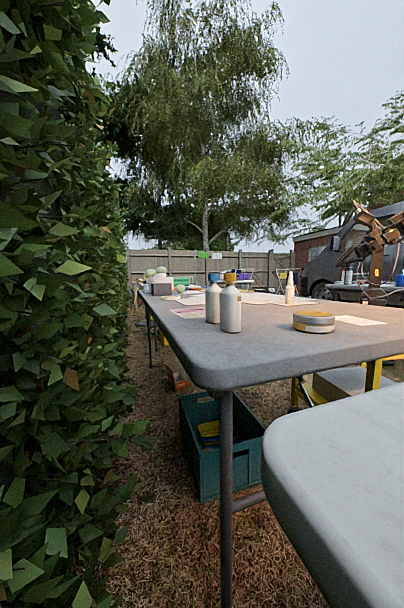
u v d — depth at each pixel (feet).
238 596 1.868
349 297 13.528
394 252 11.017
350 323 1.601
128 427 1.338
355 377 3.594
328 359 1.076
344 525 0.319
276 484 0.411
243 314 2.049
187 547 2.190
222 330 1.466
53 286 0.803
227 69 23.975
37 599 0.709
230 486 1.293
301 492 0.370
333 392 3.391
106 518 1.580
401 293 5.475
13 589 0.639
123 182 31.160
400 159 19.806
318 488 0.375
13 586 0.642
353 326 1.510
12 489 0.967
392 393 0.665
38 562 0.737
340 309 2.233
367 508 0.342
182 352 1.120
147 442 1.386
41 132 0.981
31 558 0.730
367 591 0.258
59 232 0.968
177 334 1.385
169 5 29.043
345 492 0.367
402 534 0.307
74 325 0.831
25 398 1.178
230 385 0.904
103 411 1.584
